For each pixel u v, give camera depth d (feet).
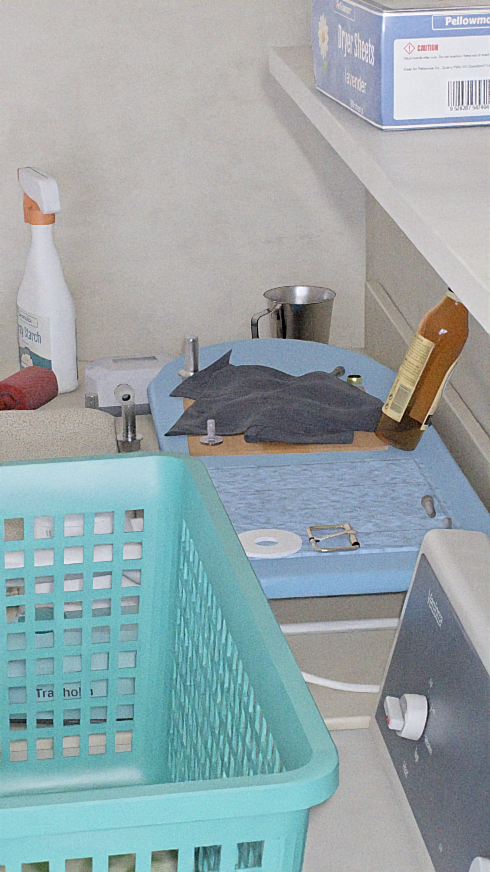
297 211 9.636
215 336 9.769
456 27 4.123
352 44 4.298
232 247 9.653
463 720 5.025
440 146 4.006
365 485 6.889
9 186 9.457
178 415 7.654
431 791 5.157
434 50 4.126
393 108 4.146
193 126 9.468
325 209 9.647
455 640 5.212
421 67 4.131
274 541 6.423
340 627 6.483
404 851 5.207
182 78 9.399
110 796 3.673
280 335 8.862
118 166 9.484
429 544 5.642
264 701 4.262
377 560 6.302
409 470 7.022
